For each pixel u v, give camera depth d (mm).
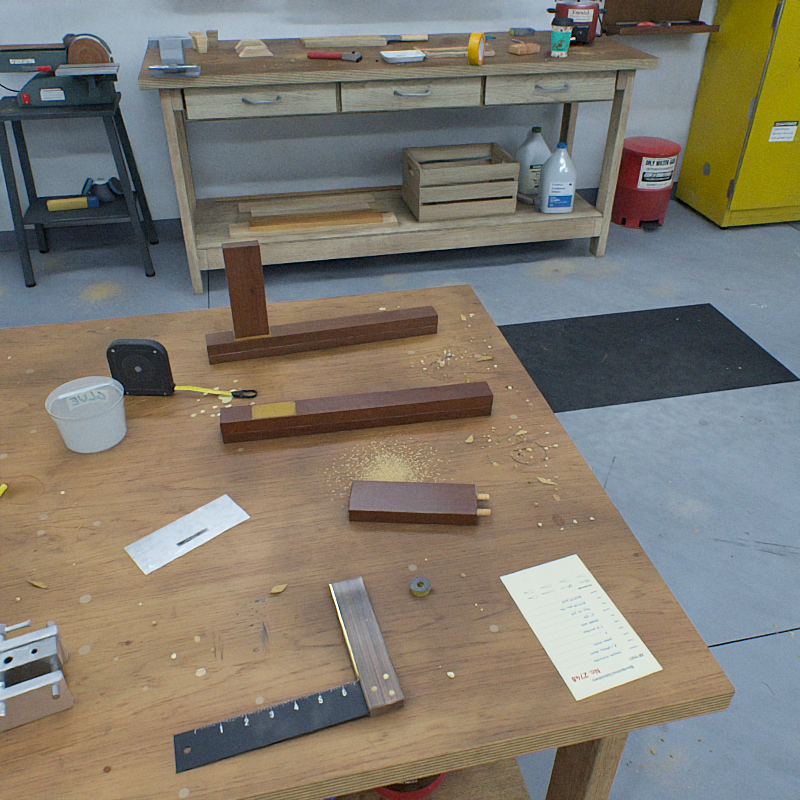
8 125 3208
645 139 3708
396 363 1311
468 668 807
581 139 3824
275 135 3477
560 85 2988
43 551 941
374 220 3207
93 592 888
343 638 837
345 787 725
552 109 3701
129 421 1166
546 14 3440
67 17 3034
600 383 2617
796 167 3612
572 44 3184
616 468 2250
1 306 3058
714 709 803
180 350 1341
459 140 3685
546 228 3344
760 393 2585
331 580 906
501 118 3670
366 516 982
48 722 752
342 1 3223
